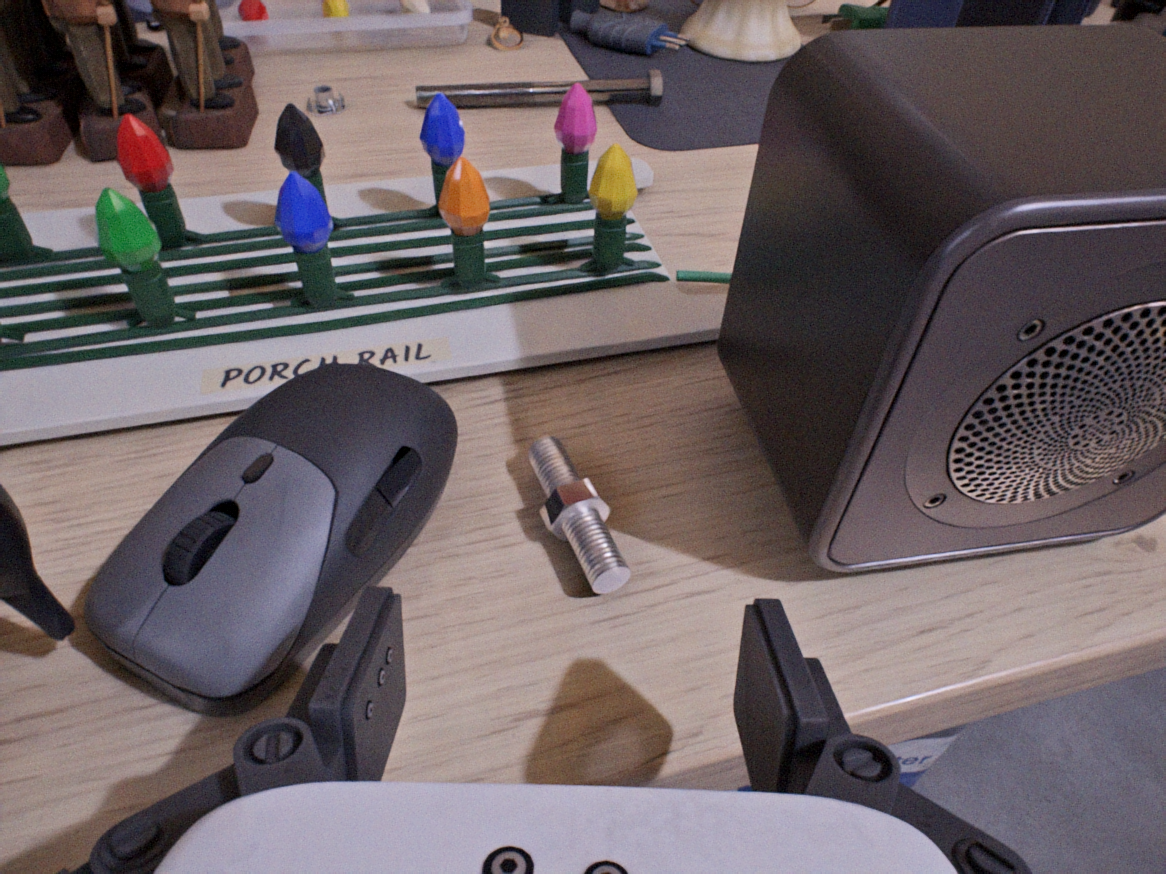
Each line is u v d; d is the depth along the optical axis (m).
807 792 0.122
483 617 0.222
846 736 0.134
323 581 0.200
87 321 0.285
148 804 0.184
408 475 0.221
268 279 0.307
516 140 0.428
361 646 0.148
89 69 0.367
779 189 0.213
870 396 0.177
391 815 0.098
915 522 0.215
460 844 0.094
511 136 0.431
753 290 0.238
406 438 0.223
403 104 0.453
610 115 0.455
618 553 0.223
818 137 0.190
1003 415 0.184
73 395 0.262
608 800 0.101
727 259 0.355
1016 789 1.066
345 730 0.136
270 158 0.402
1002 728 1.126
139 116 0.388
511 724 0.201
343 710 0.136
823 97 0.192
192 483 0.209
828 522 0.208
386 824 0.097
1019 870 0.116
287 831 0.096
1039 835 1.026
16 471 0.252
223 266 0.312
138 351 0.275
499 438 0.271
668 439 0.274
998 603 0.233
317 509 0.203
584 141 0.329
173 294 0.300
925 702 0.212
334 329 0.290
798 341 0.211
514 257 0.330
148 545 0.200
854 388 0.184
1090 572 0.242
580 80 0.453
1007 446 0.192
